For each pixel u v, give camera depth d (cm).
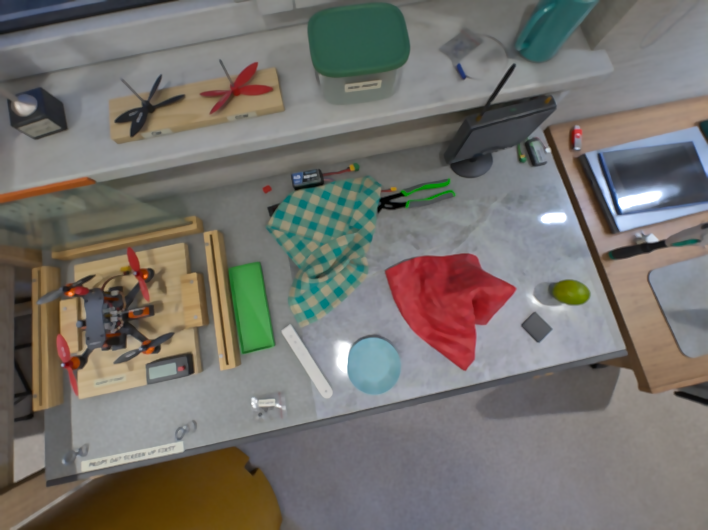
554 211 60.9
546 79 45.0
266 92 43.0
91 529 68.8
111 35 42.8
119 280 57.2
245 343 56.2
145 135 43.0
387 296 57.9
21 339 131.6
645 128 66.8
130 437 53.5
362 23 39.1
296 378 55.2
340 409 53.9
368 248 58.0
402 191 61.1
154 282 57.0
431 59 45.9
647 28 43.6
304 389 54.8
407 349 55.9
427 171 63.1
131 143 43.6
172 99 42.7
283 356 56.0
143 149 43.4
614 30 42.7
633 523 115.1
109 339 48.0
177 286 56.8
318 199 60.9
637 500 116.7
